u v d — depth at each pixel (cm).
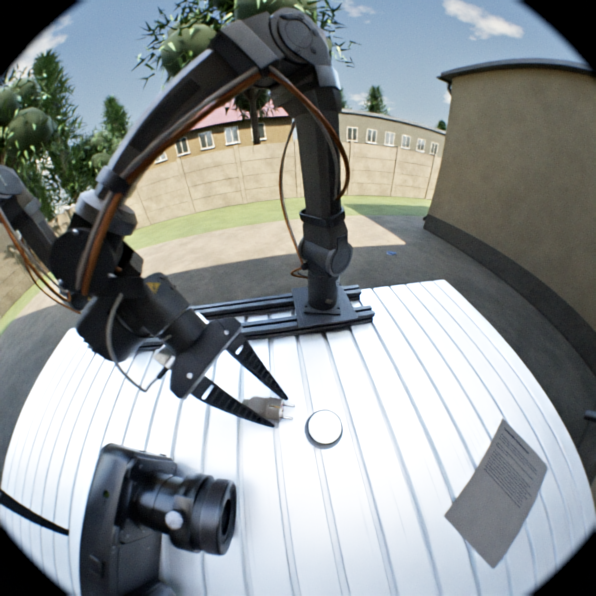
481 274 200.7
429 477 16.0
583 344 73.1
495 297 162.3
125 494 8.8
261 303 40.9
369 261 229.7
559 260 101.4
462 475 14.8
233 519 13.7
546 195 97.3
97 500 6.7
